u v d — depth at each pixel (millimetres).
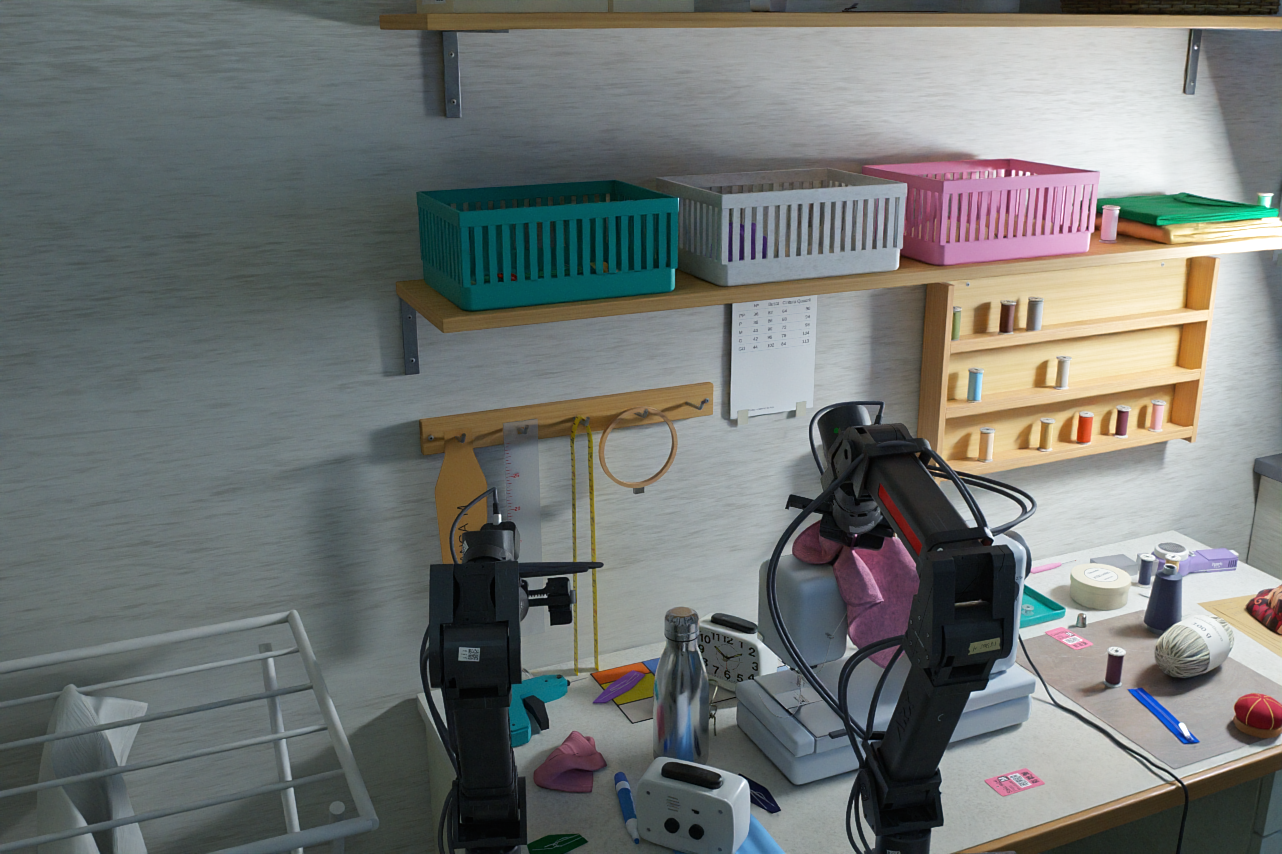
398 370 1696
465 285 1462
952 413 2030
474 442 1750
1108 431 2262
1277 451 2484
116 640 1642
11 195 1444
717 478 1955
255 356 1612
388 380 1694
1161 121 2118
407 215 1641
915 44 1879
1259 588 2163
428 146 1627
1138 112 2092
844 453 1385
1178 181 2172
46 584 1585
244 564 1684
